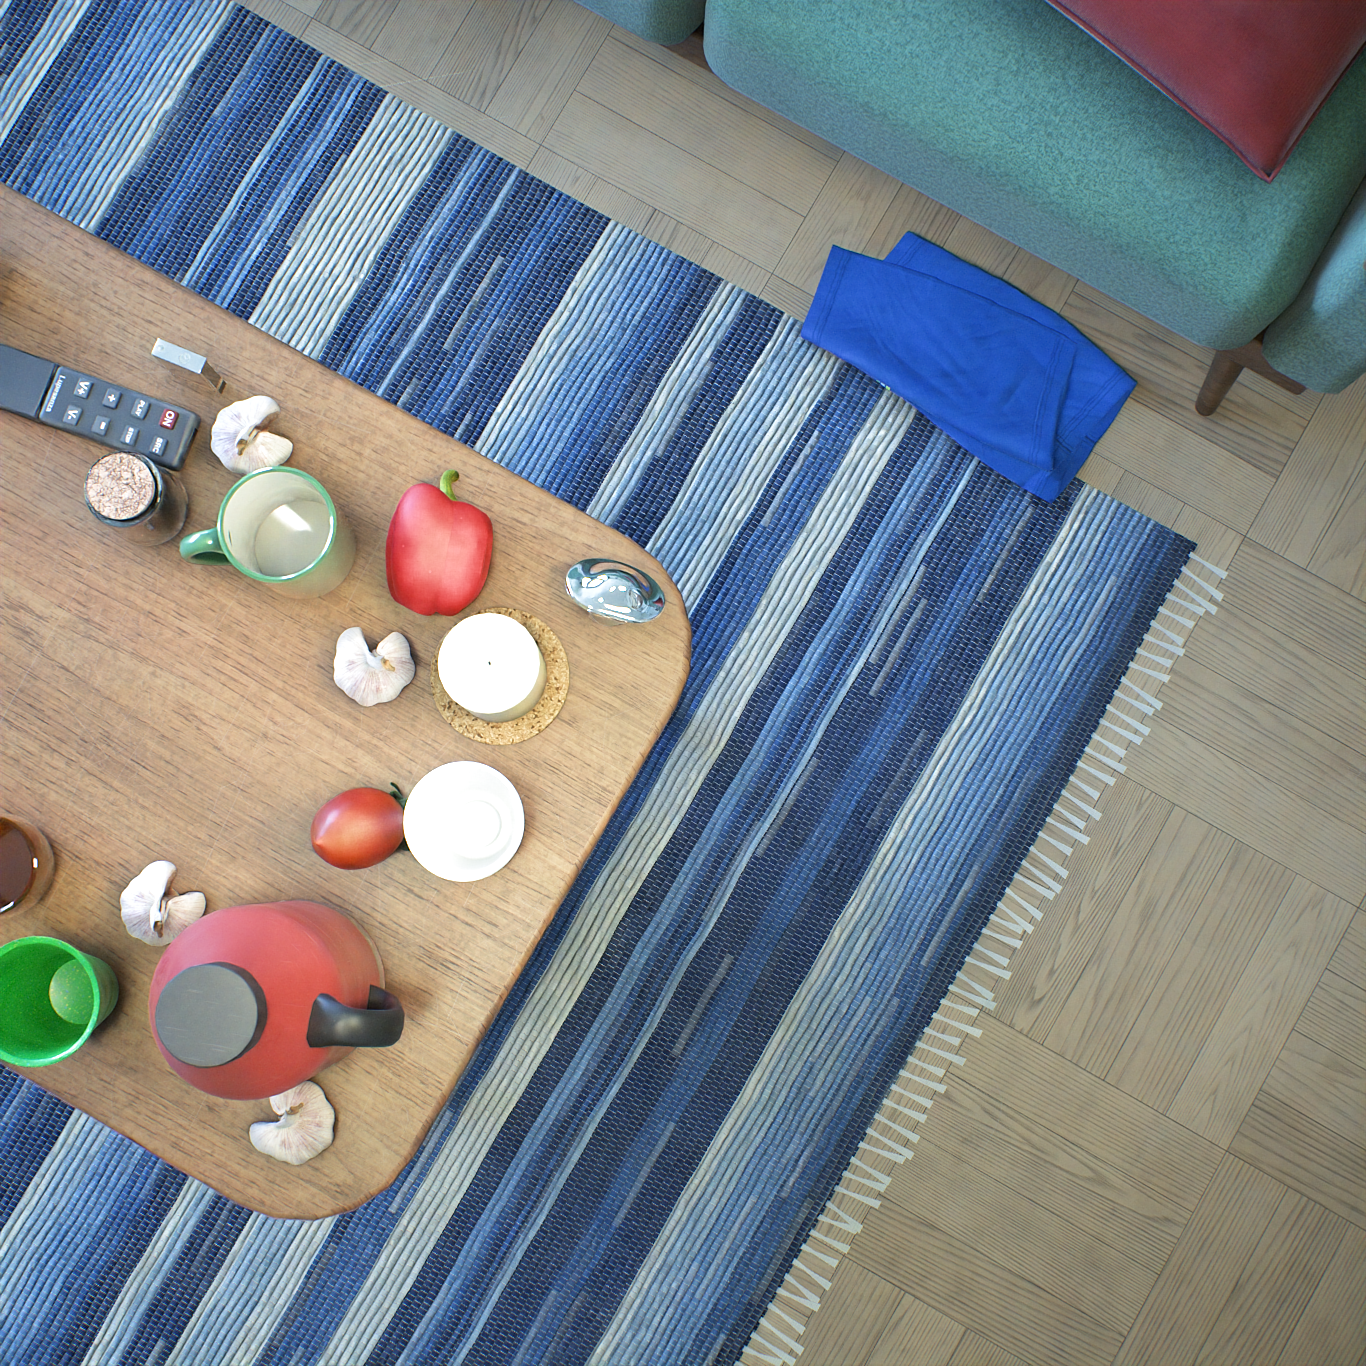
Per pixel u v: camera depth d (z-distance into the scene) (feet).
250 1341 5.785
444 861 4.125
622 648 4.341
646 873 5.923
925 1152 5.852
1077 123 4.734
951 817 5.939
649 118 6.179
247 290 6.111
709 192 6.154
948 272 6.091
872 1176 5.845
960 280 6.090
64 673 4.337
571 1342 5.783
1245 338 4.958
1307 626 6.012
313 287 6.111
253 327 4.421
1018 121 4.734
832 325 6.062
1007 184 4.812
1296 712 5.985
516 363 6.085
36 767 4.316
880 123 4.858
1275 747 5.974
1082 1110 5.864
